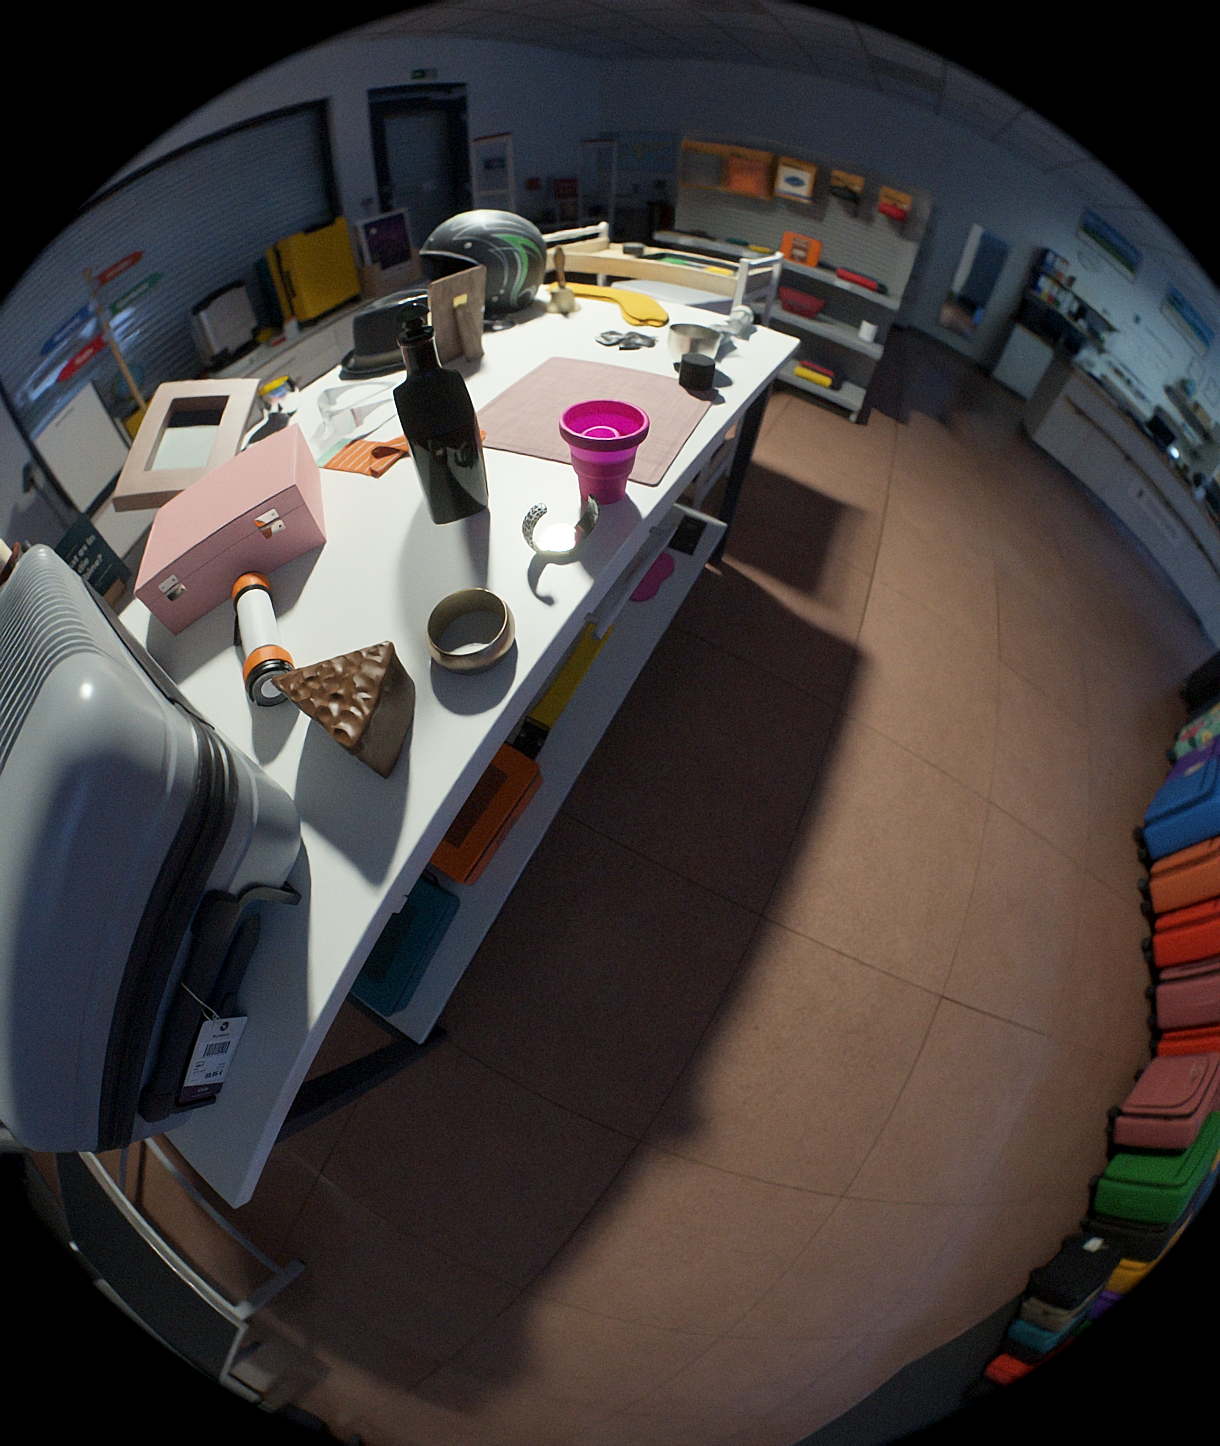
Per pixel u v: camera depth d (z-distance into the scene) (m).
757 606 1.347
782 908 1.017
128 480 0.332
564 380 0.565
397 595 0.399
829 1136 0.787
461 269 0.669
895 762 1.170
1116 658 1.447
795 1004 0.929
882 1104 0.812
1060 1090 0.736
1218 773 0.682
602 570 0.415
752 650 1.284
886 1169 0.728
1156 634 1.617
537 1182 0.741
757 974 0.958
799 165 0.809
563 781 0.931
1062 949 0.940
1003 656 1.353
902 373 2.420
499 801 0.829
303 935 0.282
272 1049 0.242
